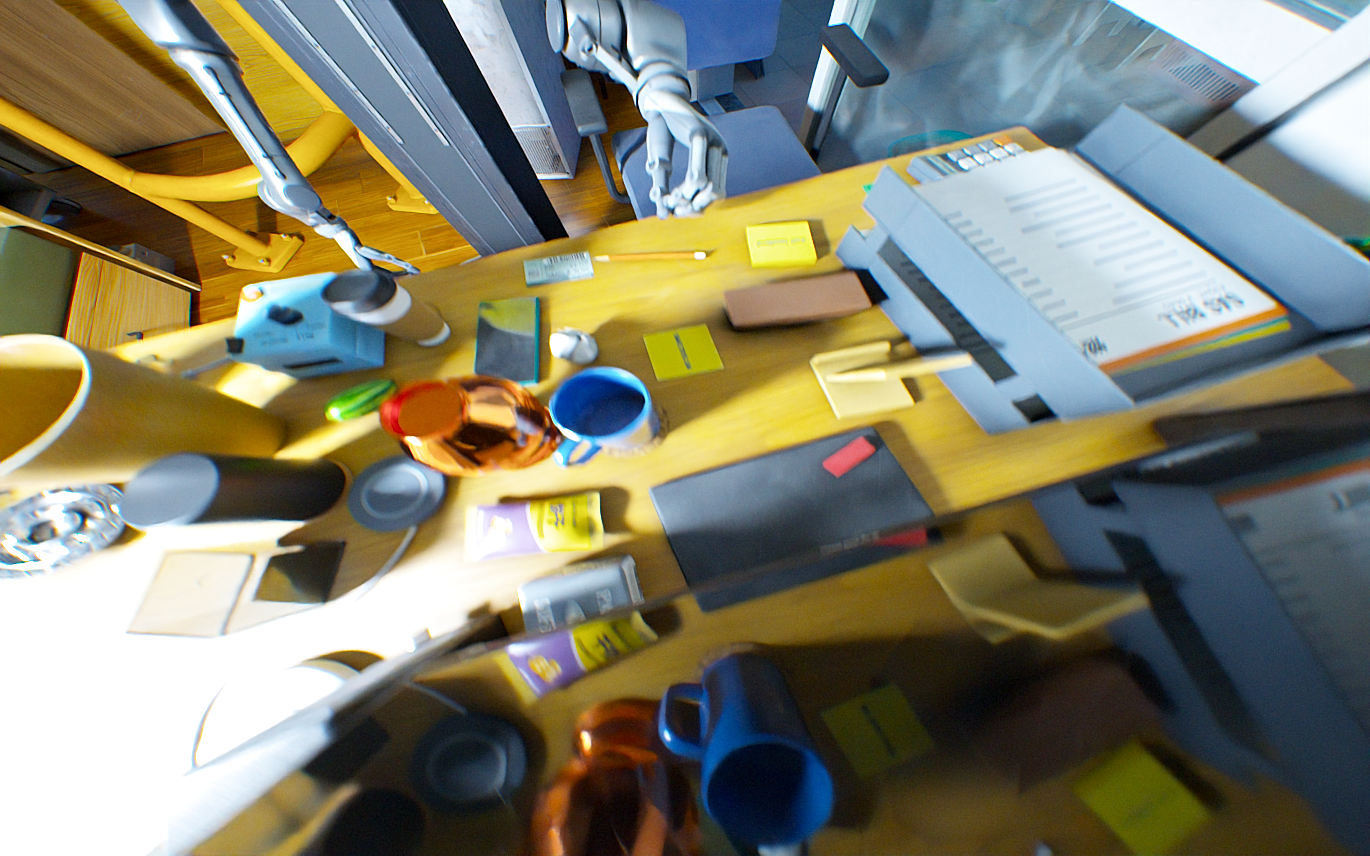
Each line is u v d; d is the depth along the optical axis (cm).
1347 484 13.2
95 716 31.3
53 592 35.1
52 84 149.9
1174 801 5.6
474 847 8.2
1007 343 29.5
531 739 11.5
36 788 29.7
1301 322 29.8
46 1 131.2
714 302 43.0
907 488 33.2
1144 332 29.8
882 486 33.4
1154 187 34.1
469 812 9.2
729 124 92.1
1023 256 32.9
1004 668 9.1
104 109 160.8
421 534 35.3
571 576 28.3
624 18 36.6
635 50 37.7
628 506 35.2
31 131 95.6
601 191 152.9
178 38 50.1
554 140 137.2
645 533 34.3
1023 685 8.5
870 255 39.1
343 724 17.7
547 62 127.4
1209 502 14.6
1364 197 35.6
